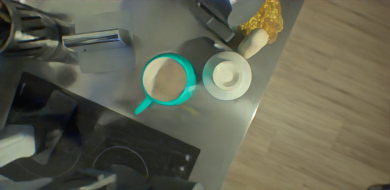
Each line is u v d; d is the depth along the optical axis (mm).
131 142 700
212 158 692
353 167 1507
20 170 728
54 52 694
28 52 611
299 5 652
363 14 1451
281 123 1522
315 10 1469
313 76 1492
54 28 673
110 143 704
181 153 692
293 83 1503
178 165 694
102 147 706
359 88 1477
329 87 1490
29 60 711
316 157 1519
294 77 1500
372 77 1468
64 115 707
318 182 1527
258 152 1542
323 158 1517
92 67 697
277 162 1538
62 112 697
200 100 684
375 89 1471
